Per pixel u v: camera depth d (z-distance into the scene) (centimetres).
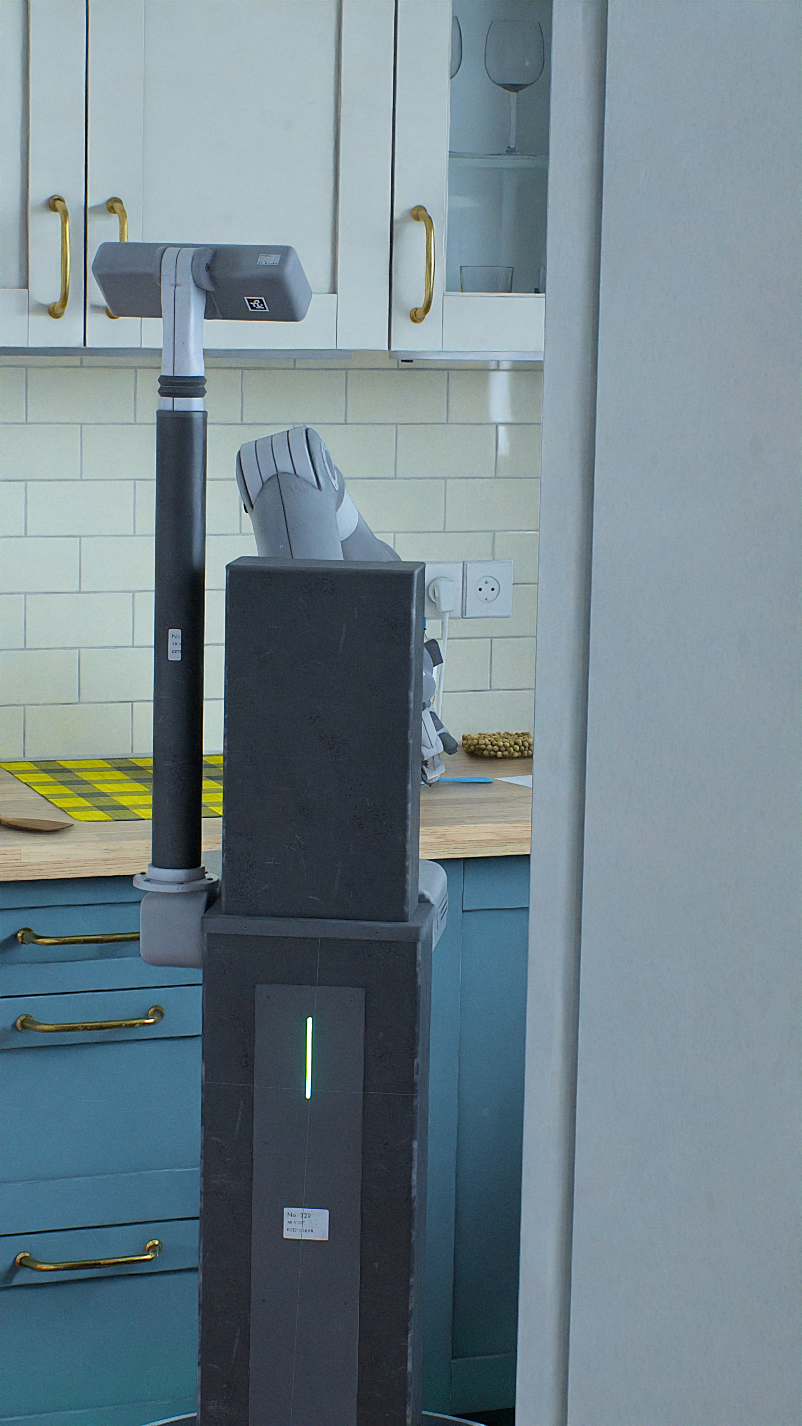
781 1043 132.2
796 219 129.0
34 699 440.6
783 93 129.7
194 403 335.3
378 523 455.4
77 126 399.5
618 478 144.8
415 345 419.4
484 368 458.2
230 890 334.5
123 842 383.2
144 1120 393.9
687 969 139.9
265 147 409.5
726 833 136.1
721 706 136.2
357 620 329.4
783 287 130.2
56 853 380.4
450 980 405.4
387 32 412.5
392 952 331.9
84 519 439.8
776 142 130.3
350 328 415.9
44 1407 394.0
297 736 331.7
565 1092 152.9
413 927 331.2
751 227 132.5
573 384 149.0
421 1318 345.7
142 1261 390.8
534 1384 156.4
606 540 146.1
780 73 129.9
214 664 449.3
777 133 130.2
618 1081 146.6
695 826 138.8
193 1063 395.2
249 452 369.3
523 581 464.7
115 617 443.2
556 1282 154.2
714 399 136.0
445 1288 410.8
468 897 404.8
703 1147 139.0
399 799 331.4
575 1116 153.1
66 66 398.1
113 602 442.8
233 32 406.0
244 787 333.0
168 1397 399.8
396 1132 334.3
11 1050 386.6
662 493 140.8
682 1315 141.3
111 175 401.9
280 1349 338.4
